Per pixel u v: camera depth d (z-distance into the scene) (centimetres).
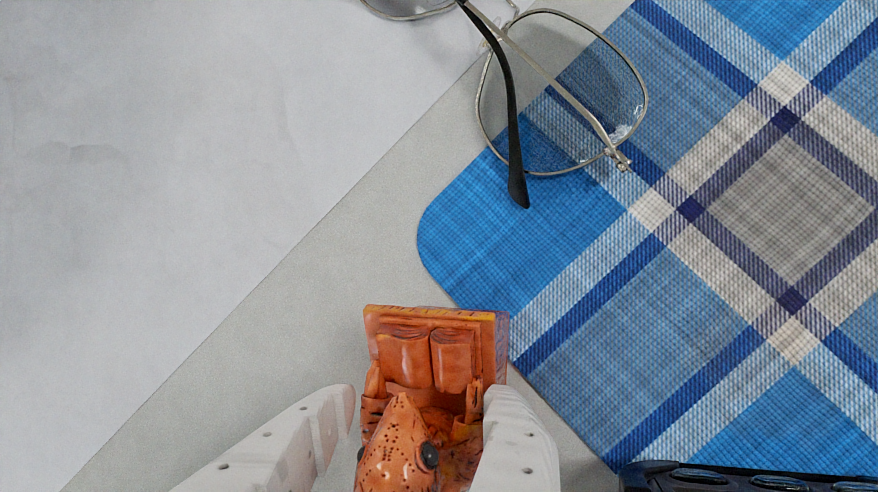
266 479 8.1
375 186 17.4
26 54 21.4
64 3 21.2
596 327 15.2
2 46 21.8
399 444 9.4
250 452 8.8
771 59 14.9
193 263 18.6
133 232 19.3
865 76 14.3
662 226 15.1
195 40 19.5
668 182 15.2
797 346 14.0
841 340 13.8
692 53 15.4
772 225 14.5
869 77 14.3
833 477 13.4
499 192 16.3
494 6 17.1
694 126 15.2
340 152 17.8
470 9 14.6
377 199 17.3
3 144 21.2
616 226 15.4
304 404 10.3
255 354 17.7
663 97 15.5
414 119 17.3
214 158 18.8
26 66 21.3
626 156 15.5
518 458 8.3
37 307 19.9
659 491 12.5
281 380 17.4
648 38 15.7
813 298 14.1
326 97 18.1
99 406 18.9
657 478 13.4
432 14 17.3
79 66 20.7
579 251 15.5
